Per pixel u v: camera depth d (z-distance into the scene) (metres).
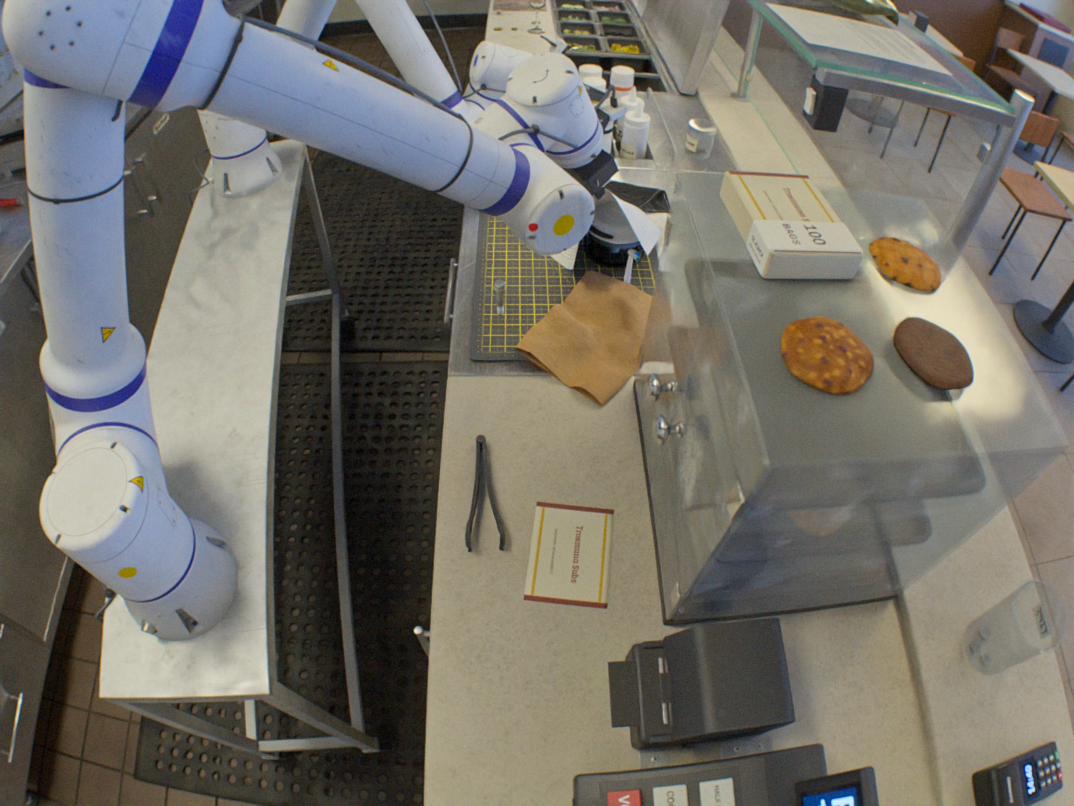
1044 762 0.545
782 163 1.469
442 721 0.684
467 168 0.634
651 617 0.773
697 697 0.601
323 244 1.969
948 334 0.525
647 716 0.630
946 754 0.607
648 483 0.881
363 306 2.389
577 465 0.920
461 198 0.674
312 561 1.727
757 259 0.583
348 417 2.070
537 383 1.016
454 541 0.840
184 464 0.979
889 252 0.604
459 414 0.975
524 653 0.743
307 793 1.304
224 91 0.440
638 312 1.096
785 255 0.555
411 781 1.347
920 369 0.496
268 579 0.873
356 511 1.837
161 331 1.179
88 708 1.373
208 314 1.209
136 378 0.727
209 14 0.390
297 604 1.639
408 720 1.451
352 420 2.049
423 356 2.250
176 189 2.133
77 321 0.614
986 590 0.753
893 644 0.730
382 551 1.757
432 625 0.764
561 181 0.707
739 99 1.695
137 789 1.248
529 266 1.192
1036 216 3.145
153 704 0.824
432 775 0.640
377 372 2.180
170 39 0.373
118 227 0.600
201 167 2.322
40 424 1.449
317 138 0.527
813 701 0.689
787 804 0.535
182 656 0.770
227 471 0.974
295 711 0.860
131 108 1.785
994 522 0.826
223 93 0.441
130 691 0.725
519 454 0.931
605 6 2.418
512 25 2.062
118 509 0.612
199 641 0.788
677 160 1.471
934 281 0.584
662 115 1.631
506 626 0.765
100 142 0.505
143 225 1.920
